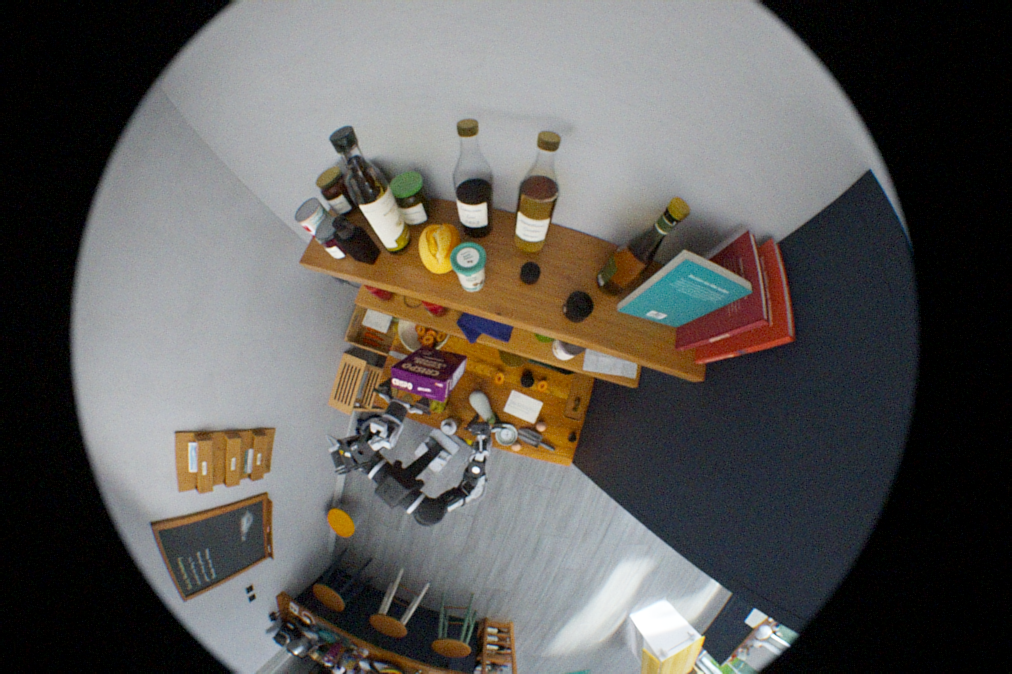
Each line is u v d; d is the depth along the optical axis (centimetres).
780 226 21.3
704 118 16.0
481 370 114.1
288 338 102.5
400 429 59.5
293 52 12.6
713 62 8.2
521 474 185.0
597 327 44.1
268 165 42.3
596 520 173.1
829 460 8.2
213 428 57.0
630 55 13.2
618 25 9.9
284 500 103.3
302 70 17.1
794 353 19.7
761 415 24.0
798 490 11.4
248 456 76.5
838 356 10.8
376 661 56.7
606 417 86.8
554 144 24.5
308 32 9.9
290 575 91.5
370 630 93.8
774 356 24.1
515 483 183.3
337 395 150.1
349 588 135.4
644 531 167.1
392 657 64.9
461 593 155.0
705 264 24.3
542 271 46.6
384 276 46.7
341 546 163.1
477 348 116.4
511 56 18.0
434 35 15.5
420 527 172.9
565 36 13.6
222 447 60.4
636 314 43.8
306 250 48.9
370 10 9.8
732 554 16.4
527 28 13.6
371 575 156.2
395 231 40.0
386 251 48.0
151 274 23.2
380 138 35.4
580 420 107.0
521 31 14.2
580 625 138.5
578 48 14.8
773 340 22.3
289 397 109.4
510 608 149.7
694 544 25.2
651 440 54.4
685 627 77.2
